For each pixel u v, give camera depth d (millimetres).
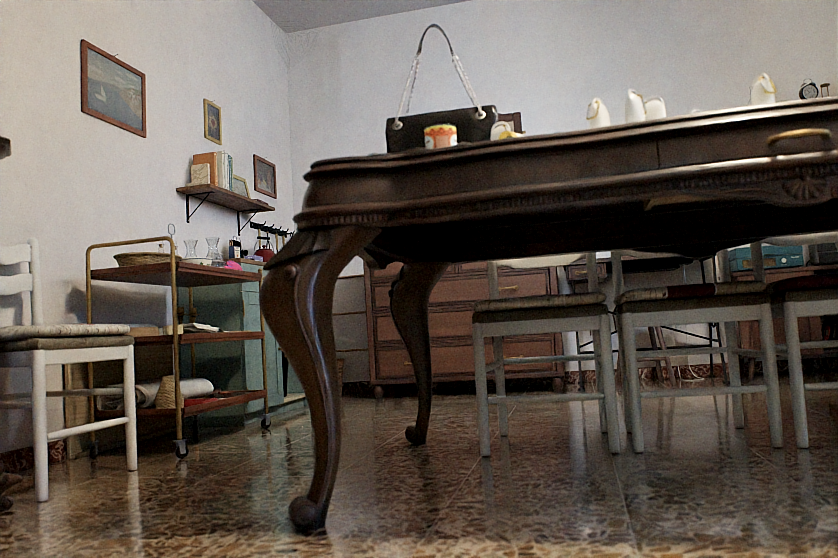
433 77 4565
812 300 1832
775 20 4066
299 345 1376
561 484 1624
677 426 2337
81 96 2686
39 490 1754
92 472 2153
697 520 1262
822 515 1228
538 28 4415
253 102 4251
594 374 4179
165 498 1731
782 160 1166
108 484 1948
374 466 1996
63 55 2606
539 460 1927
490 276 2438
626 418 2280
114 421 2074
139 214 3016
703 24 4167
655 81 4216
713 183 1205
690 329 4073
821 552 1044
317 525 1375
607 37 4304
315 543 1282
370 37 4693
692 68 4167
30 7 2448
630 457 1879
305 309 1363
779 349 1985
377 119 4641
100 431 2607
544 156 1326
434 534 1294
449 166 1378
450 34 4556
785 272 3577
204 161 3424
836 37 3977
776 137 1171
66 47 2625
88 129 2722
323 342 1396
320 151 4726
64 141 2581
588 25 4338
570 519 1331
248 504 1620
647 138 1272
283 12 4531
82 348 1961
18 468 2224
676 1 4215
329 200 1384
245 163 4080
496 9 4491
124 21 3005
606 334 1978
